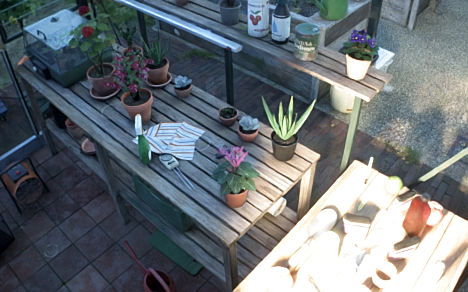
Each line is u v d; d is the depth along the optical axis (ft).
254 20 5.399
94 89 7.590
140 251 8.115
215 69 12.829
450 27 15.268
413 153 10.081
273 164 6.263
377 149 10.253
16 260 7.821
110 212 8.815
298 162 6.292
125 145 6.559
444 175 9.590
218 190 5.893
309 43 4.985
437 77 12.623
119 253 8.066
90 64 7.880
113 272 7.745
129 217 8.734
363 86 4.764
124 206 8.283
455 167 9.772
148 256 8.036
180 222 7.111
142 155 6.113
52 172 9.657
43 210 8.808
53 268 7.741
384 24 15.176
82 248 8.120
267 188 5.920
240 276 6.679
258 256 6.961
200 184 5.976
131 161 6.301
